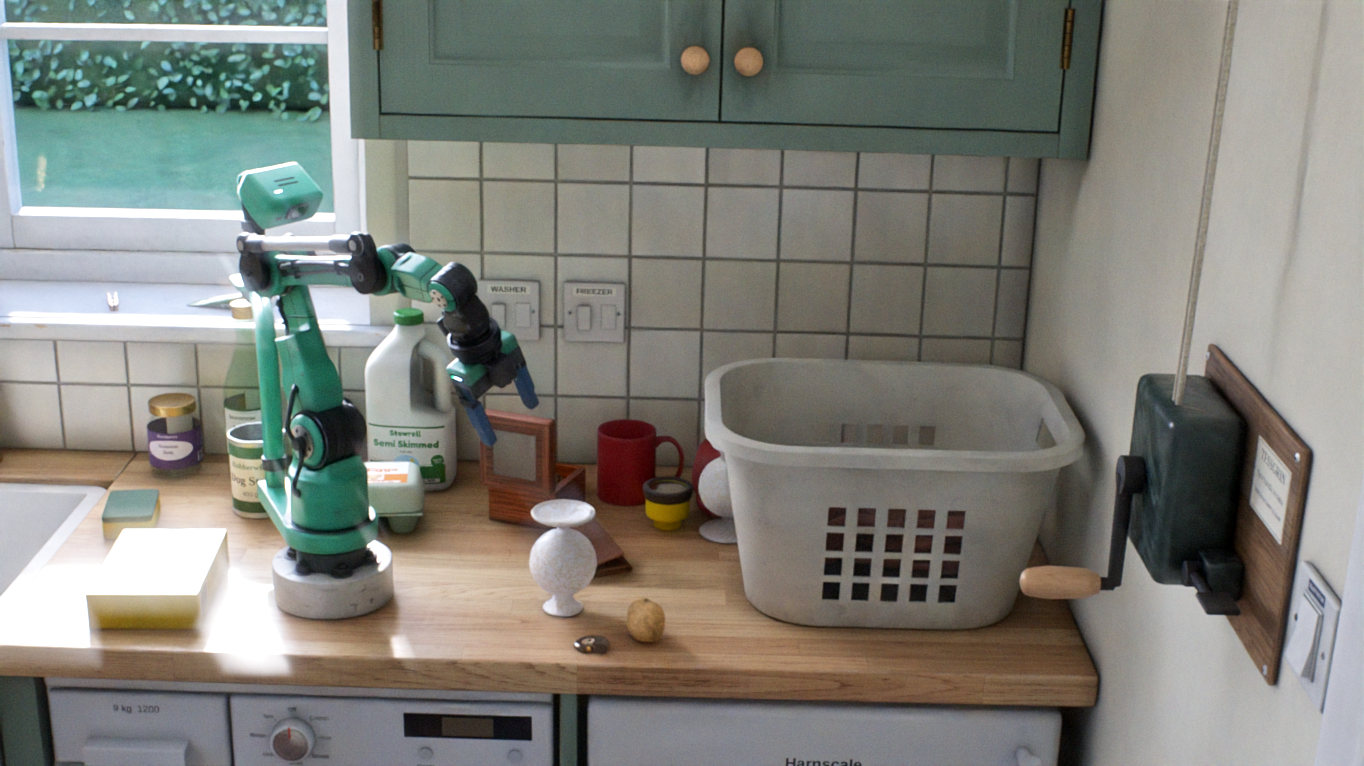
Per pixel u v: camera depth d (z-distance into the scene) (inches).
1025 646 80.88
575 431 100.12
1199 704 63.32
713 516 94.18
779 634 81.40
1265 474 55.76
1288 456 53.70
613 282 97.16
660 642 80.32
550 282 97.19
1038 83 81.94
